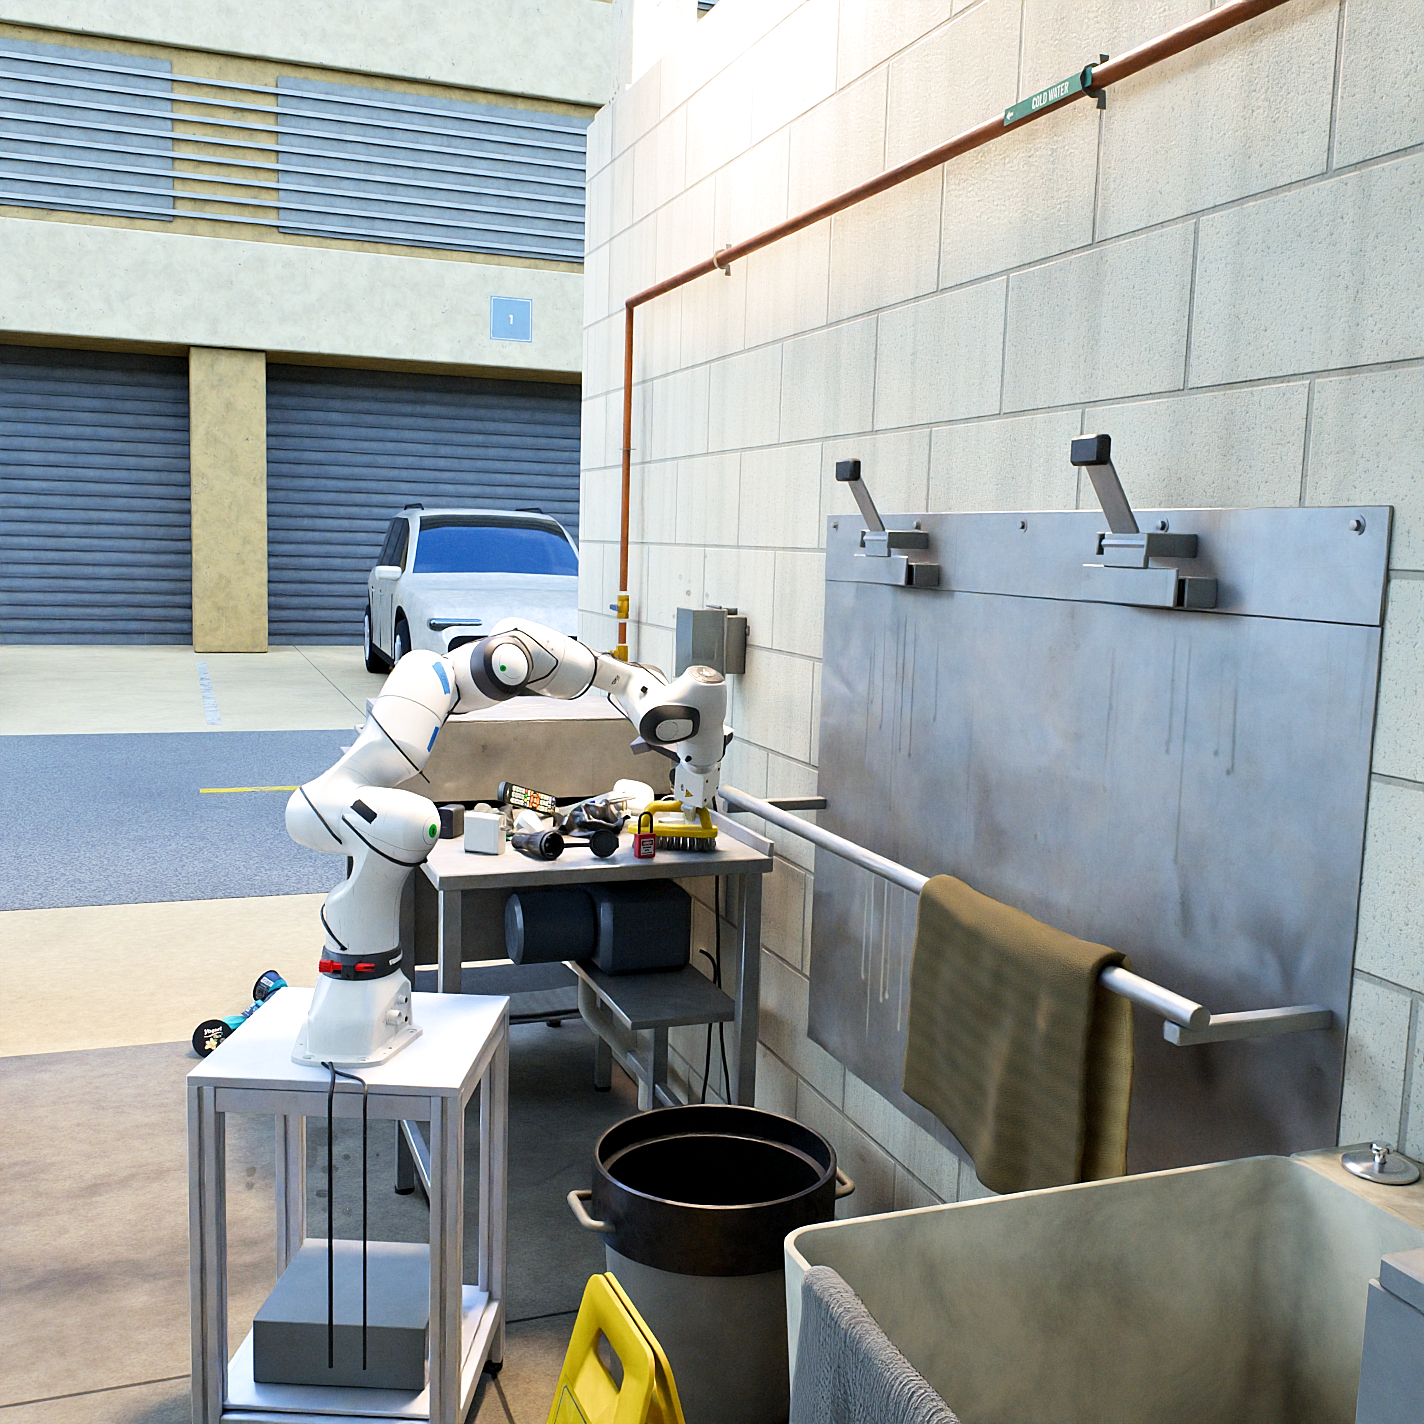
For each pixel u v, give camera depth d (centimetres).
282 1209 243.7
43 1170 317.9
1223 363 163.1
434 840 213.9
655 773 322.8
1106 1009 157.7
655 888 303.1
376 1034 211.1
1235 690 161.5
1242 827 160.8
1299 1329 136.4
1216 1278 136.6
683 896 302.6
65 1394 236.6
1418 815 138.5
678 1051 344.9
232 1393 213.4
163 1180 314.8
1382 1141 136.1
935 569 222.8
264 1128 343.7
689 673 259.9
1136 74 176.9
